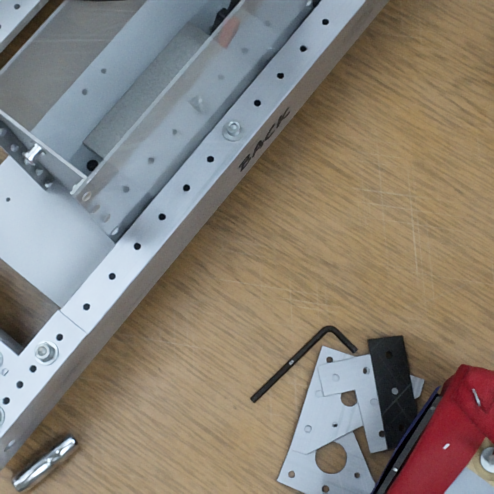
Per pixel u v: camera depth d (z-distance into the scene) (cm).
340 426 57.0
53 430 58.4
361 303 59.5
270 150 62.7
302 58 56.2
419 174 61.7
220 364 59.0
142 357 59.4
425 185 61.4
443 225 60.6
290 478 56.6
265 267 60.5
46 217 59.7
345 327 59.1
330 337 59.0
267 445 57.4
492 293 59.2
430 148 62.1
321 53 56.2
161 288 60.5
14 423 51.2
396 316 59.1
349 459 56.7
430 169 61.7
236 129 54.3
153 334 59.7
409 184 61.5
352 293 59.7
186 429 58.0
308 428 57.3
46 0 64.8
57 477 57.6
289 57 56.2
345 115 63.1
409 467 48.4
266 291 60.1
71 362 53.1
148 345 59.6
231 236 61.2
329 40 56.4
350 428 57.0
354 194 61.5
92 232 59.3
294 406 58.0
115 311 54.1
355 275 60.0
